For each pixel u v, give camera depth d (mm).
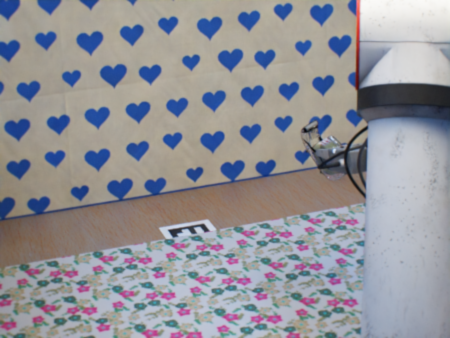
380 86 1115
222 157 2111
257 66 2071
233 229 1945
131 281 1781
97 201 2056
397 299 1086
